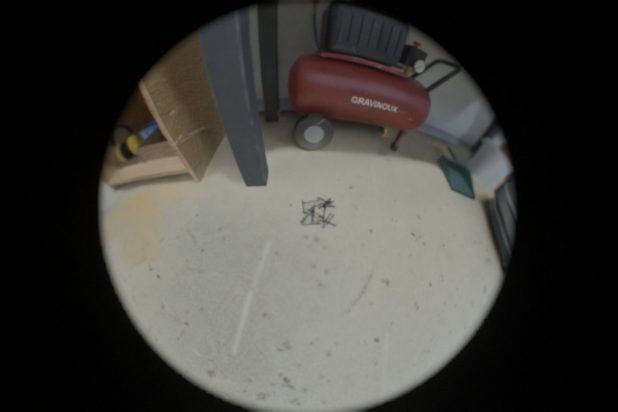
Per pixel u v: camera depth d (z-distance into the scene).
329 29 0.214
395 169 0.507
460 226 0.389
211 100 0.393
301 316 0.250
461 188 0.510
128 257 0.242
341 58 0.284
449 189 0.491
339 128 0.631
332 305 0.265
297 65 0.318
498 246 0.343
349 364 0.194
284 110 0.709
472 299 0.243
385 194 0.433
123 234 0.273
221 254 0.302
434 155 0.630
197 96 0.311
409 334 0.221
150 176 0.342
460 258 0.322
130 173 0.336
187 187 0.396
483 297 0.238
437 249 0.339
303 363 0.195
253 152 0.303
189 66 0.226
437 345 0.192
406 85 0.330
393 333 0.227
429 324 0.228
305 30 0.359
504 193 0.337
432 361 0.169
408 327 0.231
